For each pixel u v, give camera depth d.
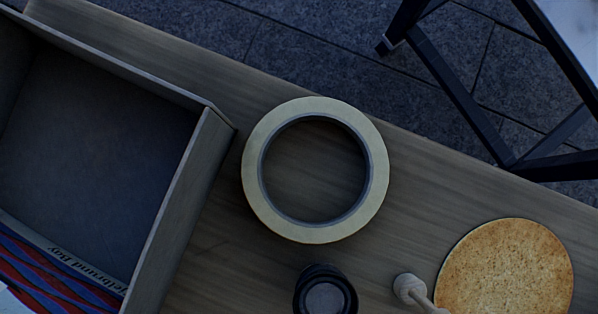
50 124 0.368
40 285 0.297
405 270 0.378
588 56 0.555
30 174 0.361
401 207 0.385
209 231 0.371
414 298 0.332
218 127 0.309
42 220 0.357
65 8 0.385
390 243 0.380
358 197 0.383
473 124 0.979
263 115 0.386
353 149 0.388
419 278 0.378
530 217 0.392
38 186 0.360
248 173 0.355
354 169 0.386
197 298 0.363
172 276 0.355
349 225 0.356
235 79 0.388
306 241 0.352
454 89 0.978
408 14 0.914
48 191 0.361
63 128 0.369
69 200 0.362
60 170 0.364
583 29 0.559
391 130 0.392
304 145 0.386
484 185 0.392
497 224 0.385
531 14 0.584
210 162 0.330
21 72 0.360
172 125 0.377
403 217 0.384
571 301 0.385
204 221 0.372
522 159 0.972
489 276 0.379
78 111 0.372
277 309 0.367
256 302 0.366
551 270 0.383
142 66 0.384
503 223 0.386
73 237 0.358
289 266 0.372
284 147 0.384
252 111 0.386
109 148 0.370
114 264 0.358
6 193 0.357
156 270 0.293
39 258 0.325
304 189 0.381
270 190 0.379
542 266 0.383
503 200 0.392
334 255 0.376
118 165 0.369
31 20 0.266
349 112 0.367
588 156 0.681
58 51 0.377
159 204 0.368
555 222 0.393
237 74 0.389
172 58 0.387
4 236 0.323
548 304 0.379
